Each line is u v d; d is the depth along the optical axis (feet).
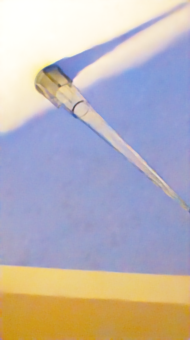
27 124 0.518
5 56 0.476
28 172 0.543
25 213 0.564
